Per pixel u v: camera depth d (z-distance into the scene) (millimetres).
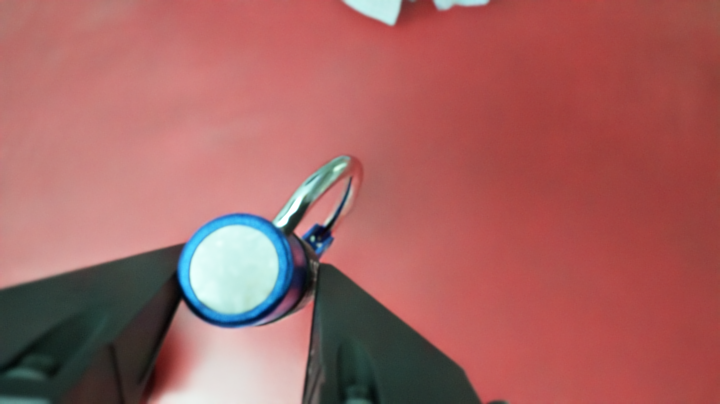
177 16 268
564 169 241
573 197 236
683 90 254
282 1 270
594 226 232
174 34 264
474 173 240
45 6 270
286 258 91
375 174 240
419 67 258
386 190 238
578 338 217
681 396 210
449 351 215
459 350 216
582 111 250
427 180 239
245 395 210
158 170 241
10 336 60
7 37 264
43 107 251
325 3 270
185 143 245
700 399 209
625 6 269
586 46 261
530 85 255
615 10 268
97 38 263
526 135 246
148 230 232
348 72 257
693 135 246
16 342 59
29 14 268
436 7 269
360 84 255
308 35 264
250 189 238
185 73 257
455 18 267
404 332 88
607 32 264
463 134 246
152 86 255
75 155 243
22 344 59
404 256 228
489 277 225
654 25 265
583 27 265
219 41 263
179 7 269
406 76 256
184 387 211
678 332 218
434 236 231
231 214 93
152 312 81
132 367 76
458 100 252
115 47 262
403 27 265
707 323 219
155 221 233
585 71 257
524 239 230
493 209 235
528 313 220
